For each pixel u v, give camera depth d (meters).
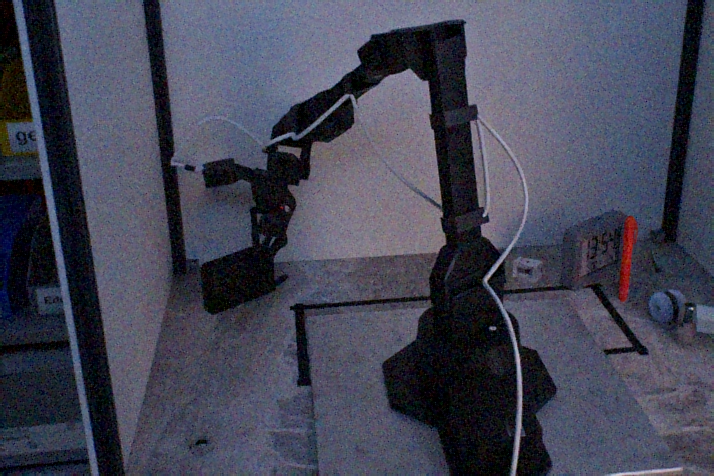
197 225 1.364
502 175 1.402
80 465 1.881
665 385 1.066
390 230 1.411
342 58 1.298
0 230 2.051
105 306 0.870
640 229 1.472
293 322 1.221
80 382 0.764
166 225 1.318
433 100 0.956
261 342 1.171
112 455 0.795
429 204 1.403
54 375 1.803
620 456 0.926
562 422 0.983
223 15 1.253
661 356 1.129
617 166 1.423
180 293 1.307
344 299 1.284
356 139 1.347
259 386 1.072
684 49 1.357
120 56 1.022
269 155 1.226
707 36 1.319
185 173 1.330
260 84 1.296
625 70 1.365
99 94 0.896
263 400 1.044
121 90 1.017
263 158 1.338
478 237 1.005
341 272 1.370
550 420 0.987
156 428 0.993
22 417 1.827
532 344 1.143
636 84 1.376
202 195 1.347
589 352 1.123
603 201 1.443
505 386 0.959
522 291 1.303
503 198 1.417
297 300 1.283
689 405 1.026
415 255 1.427
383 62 0.968
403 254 1.430
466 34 1.310
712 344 1.156
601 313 1.238
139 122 1.128
